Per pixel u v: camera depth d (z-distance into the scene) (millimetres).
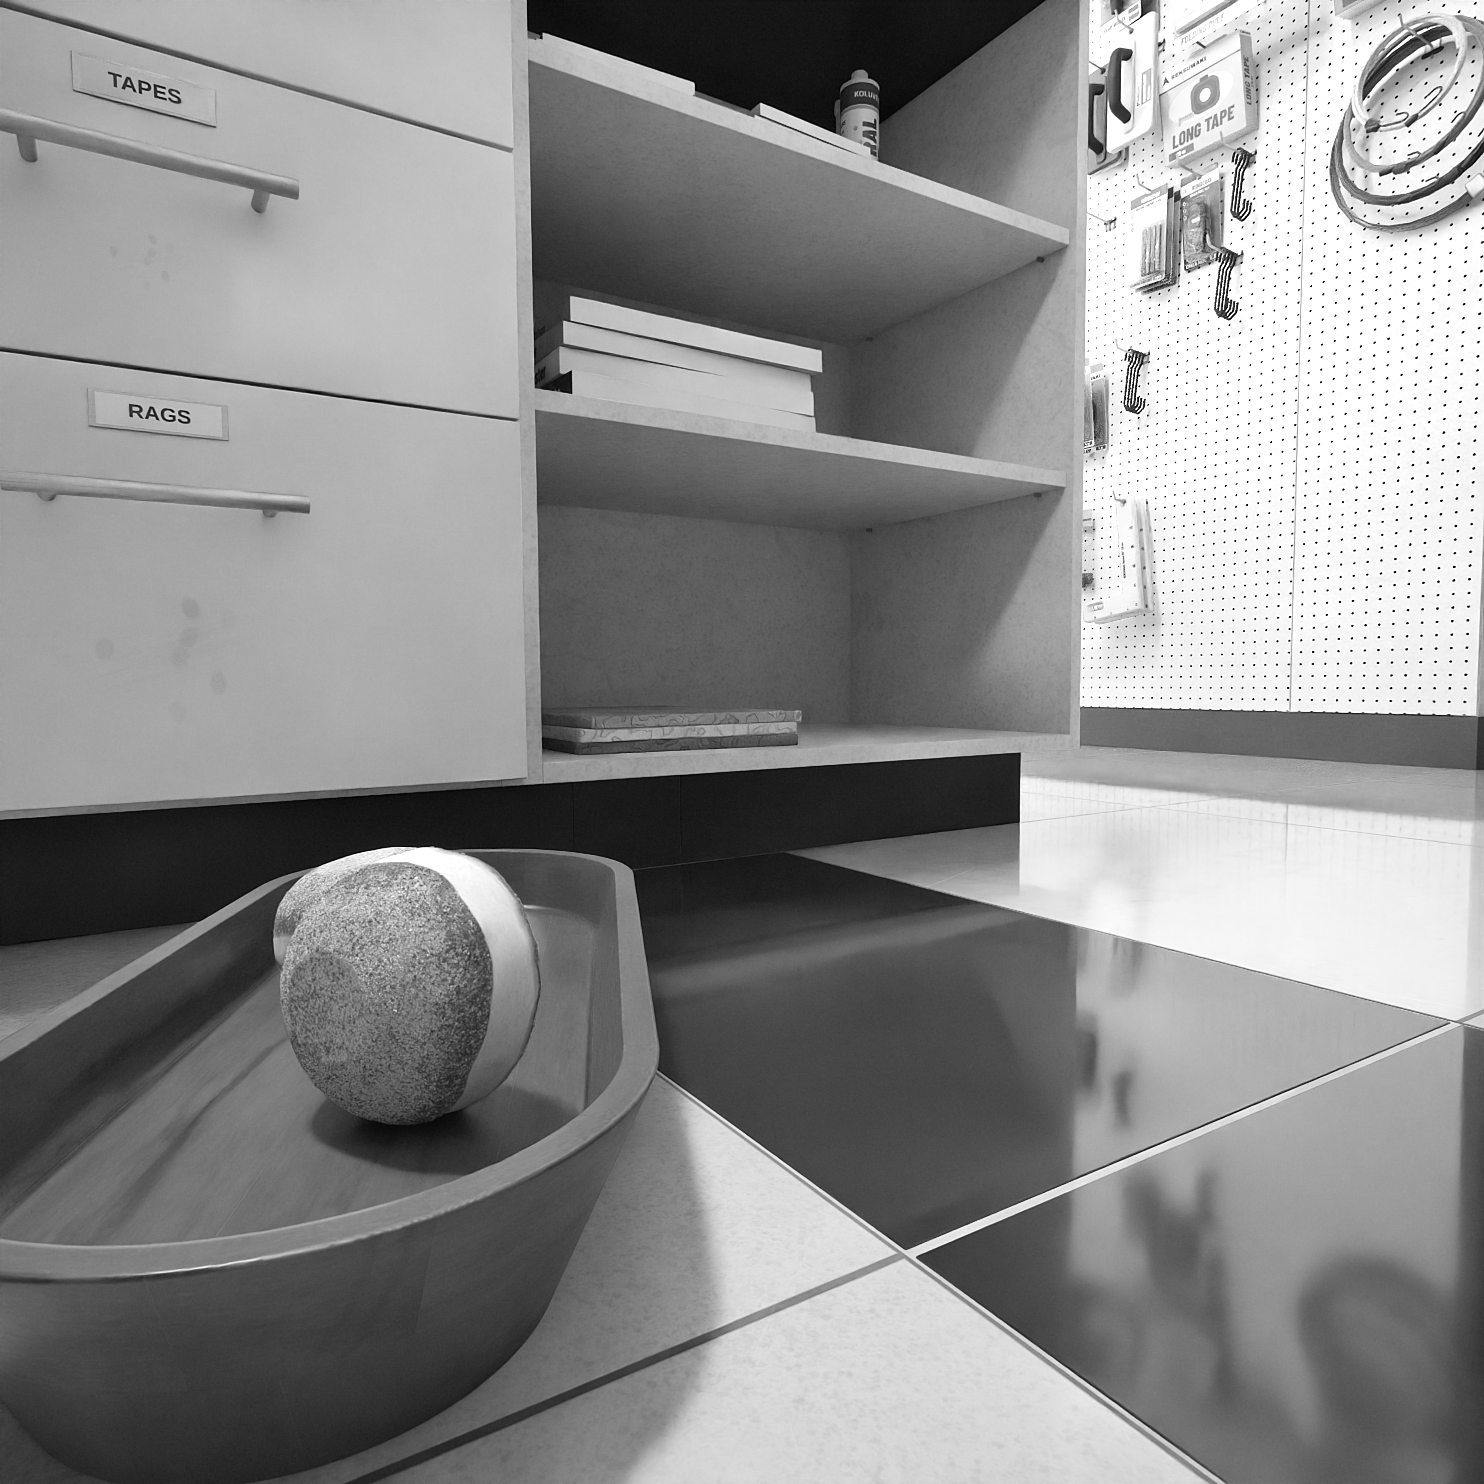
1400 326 1868
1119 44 2241
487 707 772
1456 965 591
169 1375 193
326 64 689
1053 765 1956
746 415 969
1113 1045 467
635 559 1317
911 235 1115
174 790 661
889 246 1143
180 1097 339
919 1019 505
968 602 1303
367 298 711
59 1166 289
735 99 1354
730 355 957
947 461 1058
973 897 784
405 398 728
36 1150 284
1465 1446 223
